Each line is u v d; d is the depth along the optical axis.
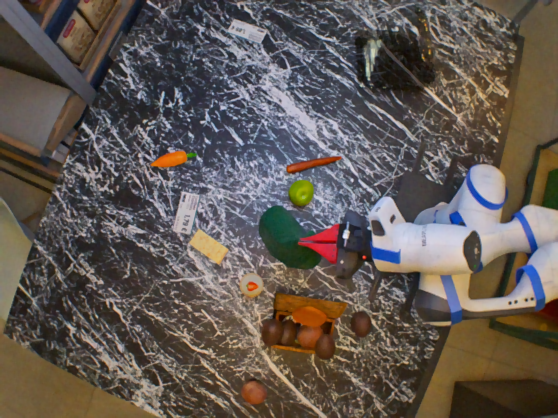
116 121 1.482
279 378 1.358
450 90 1.498
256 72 1.506
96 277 1.405
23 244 1.823
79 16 1.597
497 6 2.471
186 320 1.385
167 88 1.499
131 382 1.354
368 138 1.471
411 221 1.403
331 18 1.538
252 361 1.366
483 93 1.497
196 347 1.373
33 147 1.433
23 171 2.162
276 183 1.449
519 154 2.325
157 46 1.524
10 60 1.499
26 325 1.379
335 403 1.345
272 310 1.390
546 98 2.378
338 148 1.466
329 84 1.499
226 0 1.551
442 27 1.536
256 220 1.432
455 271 0.746
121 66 1.513
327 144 1.468
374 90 1.496
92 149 1.468
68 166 1.460
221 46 1.522
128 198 1.443
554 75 2.403
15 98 1.475
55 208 1.439
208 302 1.394
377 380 1.355
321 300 1.218
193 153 1.464
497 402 1.650
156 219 1.433
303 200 1.377
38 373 2.150
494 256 1.015
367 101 1.490
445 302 0.797
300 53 1.517
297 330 1.363
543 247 0.811
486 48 1.525
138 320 1.385
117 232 1.427
